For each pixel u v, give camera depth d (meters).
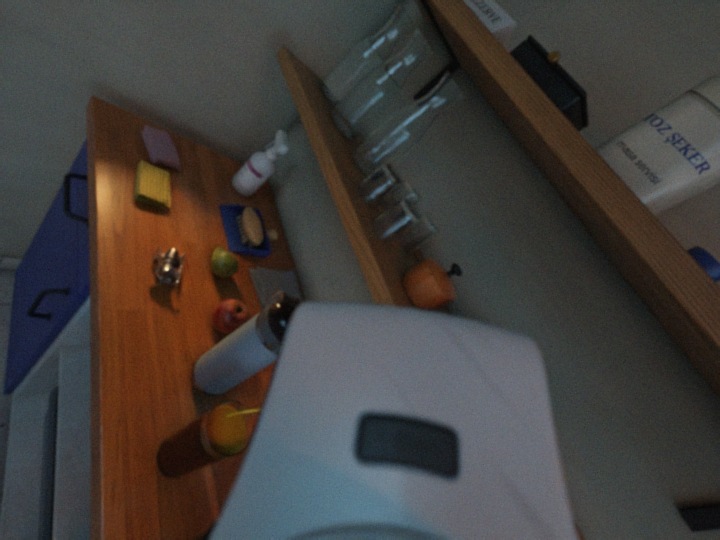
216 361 0.546
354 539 0.059
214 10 0.765
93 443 0.472
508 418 0.071
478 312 0.661
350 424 0.070
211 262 0.731
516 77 0.442
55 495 0.693
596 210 0.390
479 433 0.070
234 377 0.547
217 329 0.664
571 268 0.578
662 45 0.549
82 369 0.823
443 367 0.076
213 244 0.795
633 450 0.502
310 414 0.071
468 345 0.079
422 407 0.072
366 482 0.065
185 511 0.489
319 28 0.873
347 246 0.889
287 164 1.093
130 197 0.691
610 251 0.485
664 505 0.476
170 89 0.879
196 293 0.690
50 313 0.796
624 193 0.357
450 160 0.743
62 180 1.000
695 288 0.316
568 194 0.501
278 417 0.071
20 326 0.974
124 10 0.714
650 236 0.339
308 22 0.852
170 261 0.647
